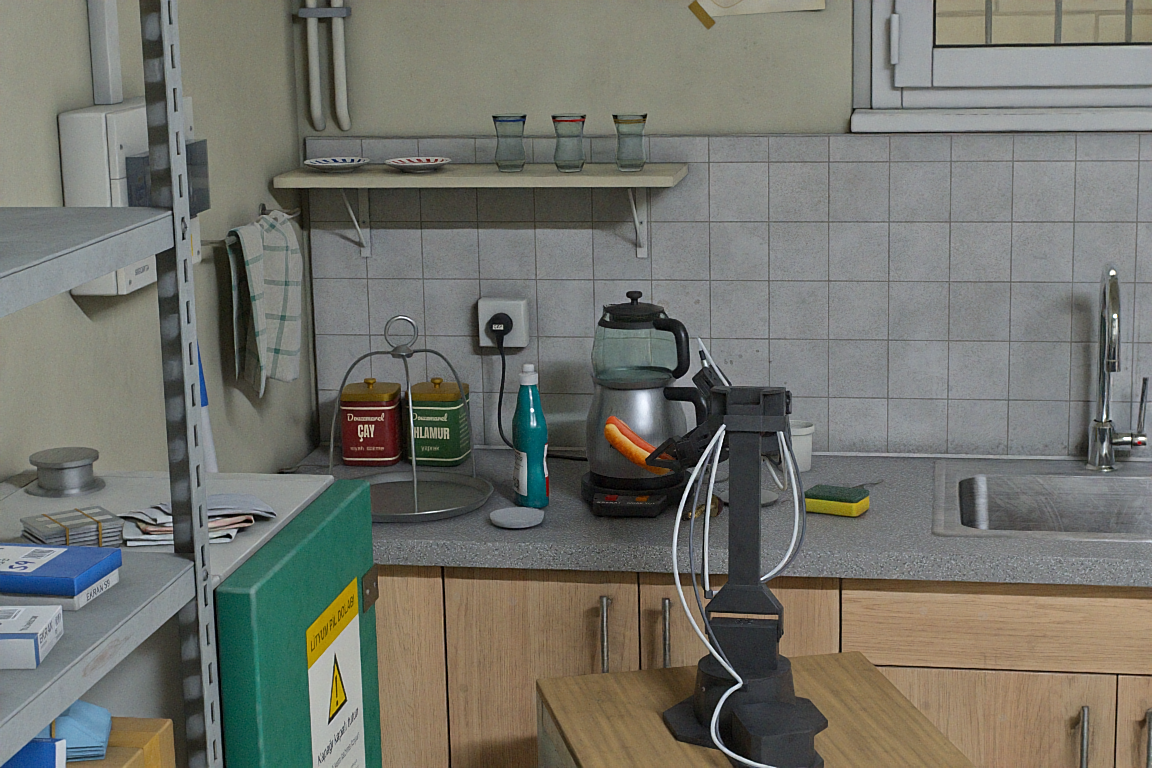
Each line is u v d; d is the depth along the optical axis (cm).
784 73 358.1
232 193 341.0
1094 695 314.6
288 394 371.1
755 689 280.0
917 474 355.0
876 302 362.4
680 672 307.3
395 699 333.8
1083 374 358.9
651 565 317.9
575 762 278.1
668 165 360.1
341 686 245.0
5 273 166.2
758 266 364.5
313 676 234.2
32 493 250.7
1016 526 353.4
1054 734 316.9
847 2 353.9
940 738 280.2
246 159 347.5
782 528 325.1
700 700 284.3
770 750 268.1
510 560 321.5
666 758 275.6
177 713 218.0
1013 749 318.4
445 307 375.5
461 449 367.9
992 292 358.7
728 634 283.6
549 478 357.9
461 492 348.7
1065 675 314.7
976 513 353.7
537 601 326.4
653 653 324.9
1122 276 354.5
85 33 282.9
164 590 200.7
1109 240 353.7
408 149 370.7
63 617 192.0
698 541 319.2
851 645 319.3
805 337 365.7
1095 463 352.8
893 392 365.1
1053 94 357.2
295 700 228.1
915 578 311.4
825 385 366.8
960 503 350.4
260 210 353.8
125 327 298.0
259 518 238.5
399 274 375.7
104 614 192.6
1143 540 313.8
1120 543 313.2
